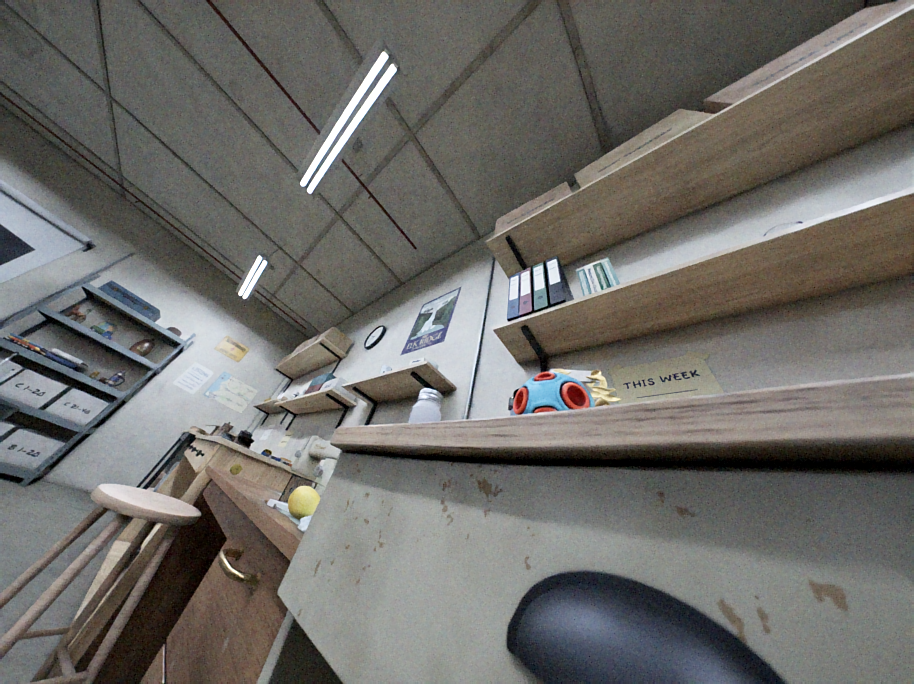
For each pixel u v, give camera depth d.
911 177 0.539
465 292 1.830
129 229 3.123
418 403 0.360
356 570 0.178
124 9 1.619
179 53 1.769
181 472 1.830
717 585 0.079
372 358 2.158
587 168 1.168
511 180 1.959
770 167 0.773
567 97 1.493
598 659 0.071
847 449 0.073
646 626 0.074
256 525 0.396
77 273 2.667
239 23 1.565
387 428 0.250
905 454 0.068
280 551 0.340
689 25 1.145
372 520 0.201
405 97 1.704
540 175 1.876
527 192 1.996
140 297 3.061
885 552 0.062
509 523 0.137
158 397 2.966
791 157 0.739
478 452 0.170
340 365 2.626
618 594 0.088
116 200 3.079
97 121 2.368
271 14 1.500
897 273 0.453
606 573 0.098
